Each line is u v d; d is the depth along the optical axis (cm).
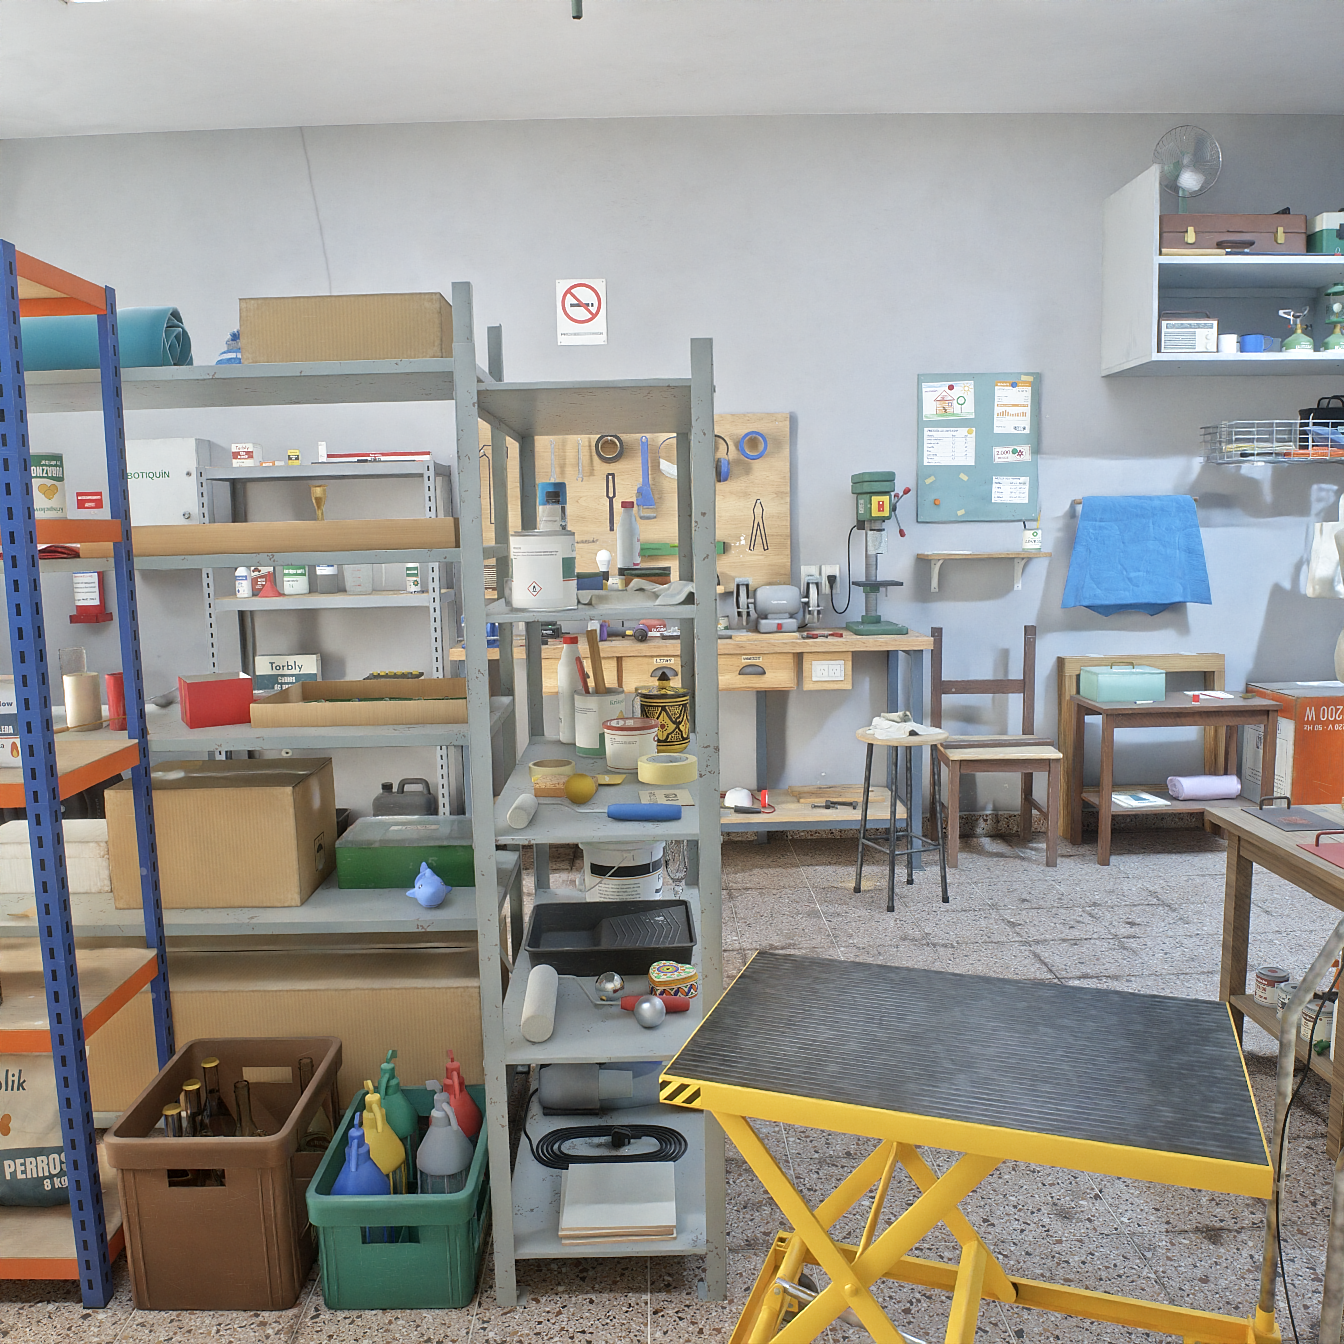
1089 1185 223.0
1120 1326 182.6
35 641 177.3
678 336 453.8
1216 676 464.2
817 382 456.6
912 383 457.0
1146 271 411.3
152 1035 230.2
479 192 445.9
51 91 396.1
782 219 448.4
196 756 473.4
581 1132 229.4
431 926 226.0
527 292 451.0
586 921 244.7
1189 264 407.8
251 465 437.5
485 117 439.4
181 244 447.1
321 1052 224.1
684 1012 203.1
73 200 444.4
